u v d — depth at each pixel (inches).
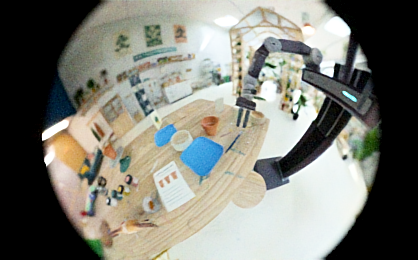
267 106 85.79
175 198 8.23
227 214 20.60
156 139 18.48
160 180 10.40
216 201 7.98
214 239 10.42
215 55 159.66
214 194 8.83
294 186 19.42
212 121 17.90
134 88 35.09
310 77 4.03
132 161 13.12
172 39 68.49
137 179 9.47
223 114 24.03
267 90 150.98
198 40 102.34
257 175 18.77
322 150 5.34
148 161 13.49
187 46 98.54
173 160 13.73
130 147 17.16
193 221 5.57
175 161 13.55
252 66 10.54
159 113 107.38
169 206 7.03
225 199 8.07
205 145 15.81
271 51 6.43
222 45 151.90
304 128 47.16
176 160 13.71
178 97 130.72
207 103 32.09
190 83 144.86
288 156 20.01
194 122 22.55
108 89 33.10
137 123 94.57
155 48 61.02
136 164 12.58
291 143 40.53
